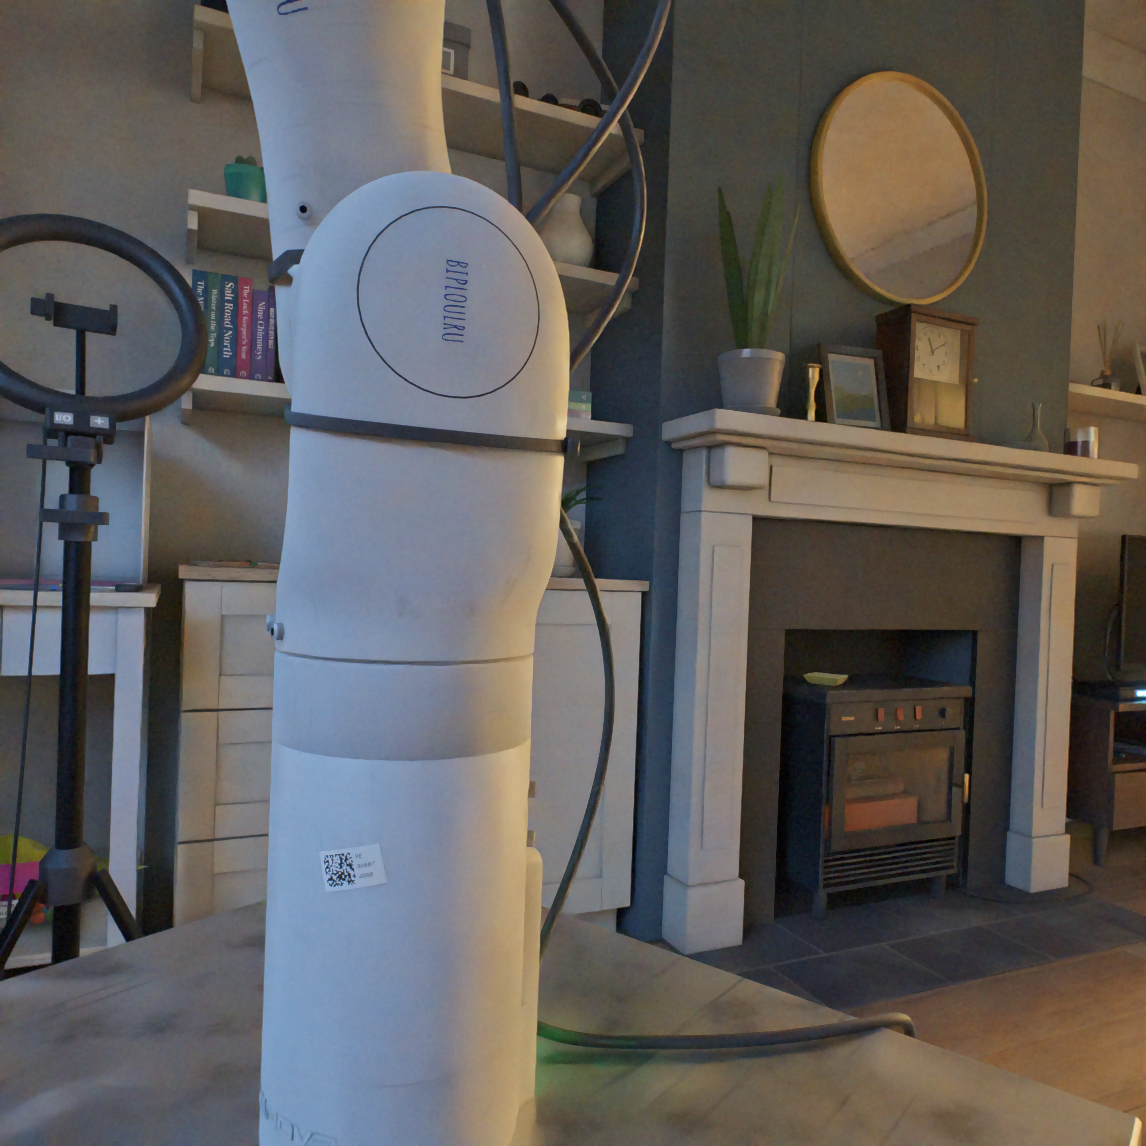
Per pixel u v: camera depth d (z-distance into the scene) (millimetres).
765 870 1957
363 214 262
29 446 882
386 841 268
